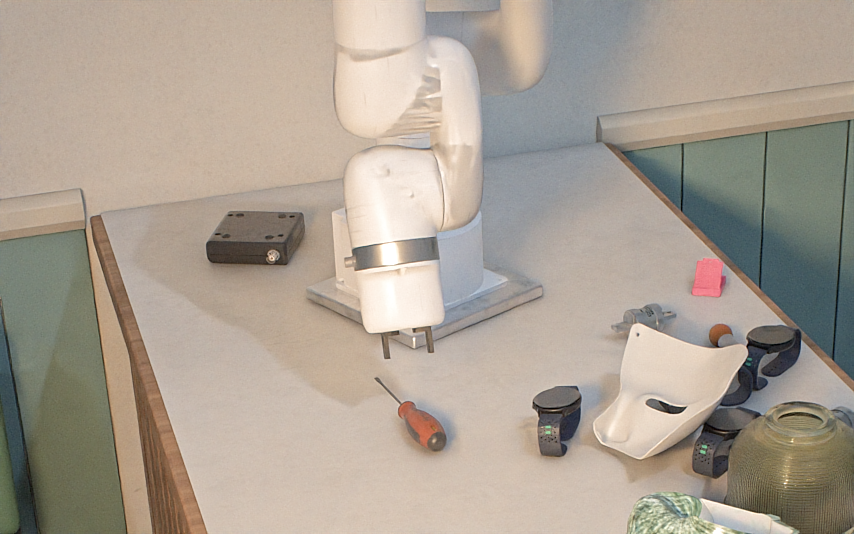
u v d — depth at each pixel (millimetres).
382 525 1683
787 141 2497
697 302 2021
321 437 1822
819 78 2472
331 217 2268
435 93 1711
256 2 2262
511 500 1706
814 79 2471
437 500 1713
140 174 2331
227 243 2152
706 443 1702
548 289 2068
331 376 1926
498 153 2422
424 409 1857
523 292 2035
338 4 1686
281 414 1865
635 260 2118
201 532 1693
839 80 2480
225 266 2167
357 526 1684
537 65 1880
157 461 2253
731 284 2053
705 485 1709
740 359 1722
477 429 1818
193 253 2203
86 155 2305
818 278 2607
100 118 2287
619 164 2357
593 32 2374
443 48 1716
